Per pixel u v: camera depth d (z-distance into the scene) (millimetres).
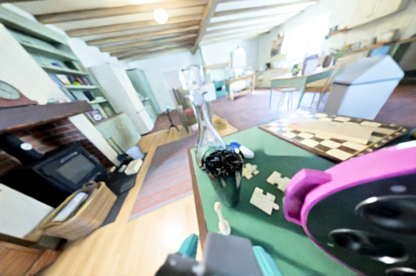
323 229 125
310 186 119
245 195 261
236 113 2946
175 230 806
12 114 794
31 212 831
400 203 83
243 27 3796
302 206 127
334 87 1392
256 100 3732
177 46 4227
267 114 2406
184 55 5148
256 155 376
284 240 181
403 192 74
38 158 1062
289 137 404
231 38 4674
